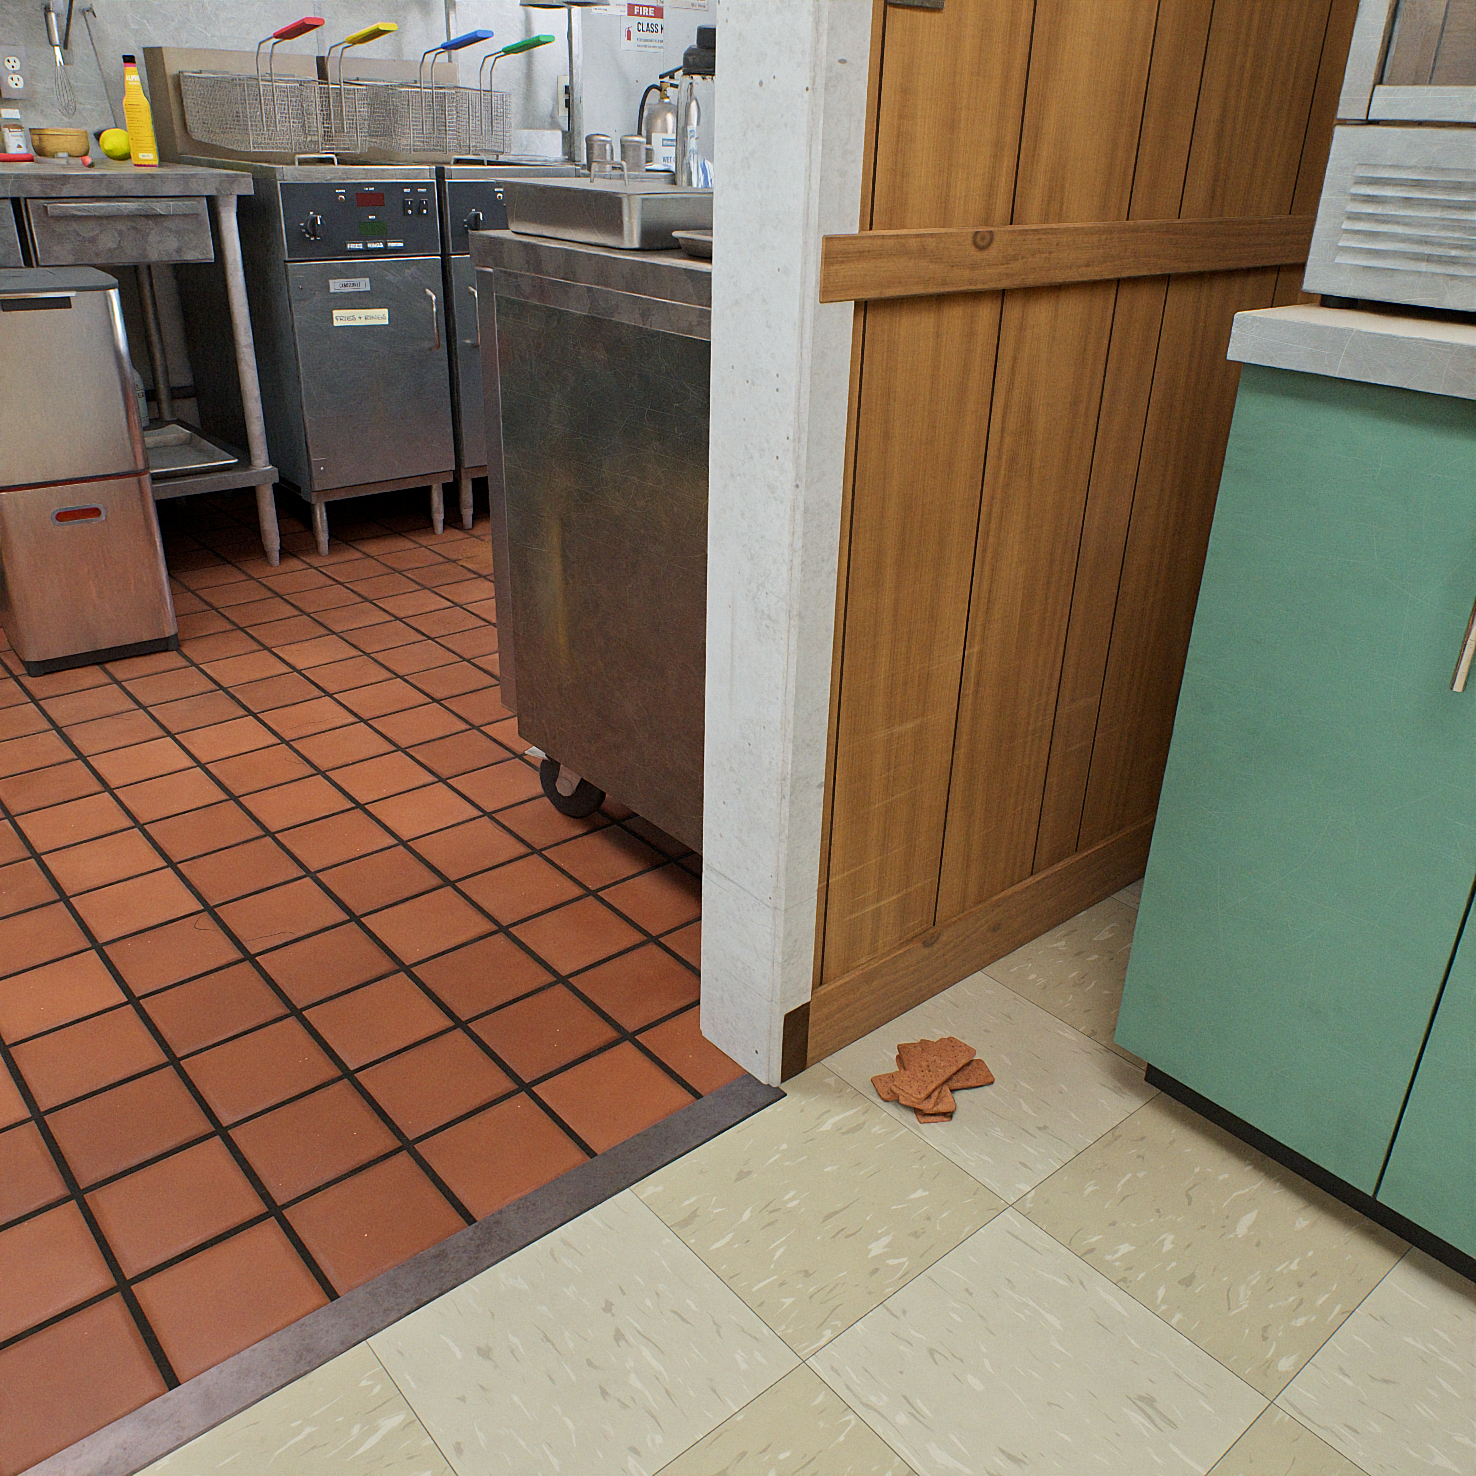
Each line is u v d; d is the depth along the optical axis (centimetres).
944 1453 112.5
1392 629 110.8
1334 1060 126.3
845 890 151.6
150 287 341.4
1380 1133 124.6
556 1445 112.1
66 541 250.5
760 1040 152.6
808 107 108.7
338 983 170.2
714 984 157.1
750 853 144.0
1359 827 117.9
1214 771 128.0
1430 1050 118.4
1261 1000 130.9
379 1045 159.2
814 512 124.4
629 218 154.6
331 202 296.7
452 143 341.0
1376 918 119.0
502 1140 145.1
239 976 171.0
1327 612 114.9
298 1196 137.0
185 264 344.1
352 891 190.3
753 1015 152.3
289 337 304.8
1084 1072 158.6
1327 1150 129.7
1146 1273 130.9
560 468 173.6
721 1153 144.3
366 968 173.4
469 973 173.1
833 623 131.9
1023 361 139.1
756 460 125.6
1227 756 126.5
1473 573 104.6
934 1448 112.9
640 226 155.2
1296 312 112.8
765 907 144.5
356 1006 166.0
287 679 259.8
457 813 212.3
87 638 259.4
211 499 376.4
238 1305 124.2
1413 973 117.7
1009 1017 167.9
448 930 182.0
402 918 184.3
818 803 140.6
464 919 184.6
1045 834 177.9
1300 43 152.2
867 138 114.1
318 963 174.1
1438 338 100.5
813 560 126.7
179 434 328.3
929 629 144.7
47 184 259.7
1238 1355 122.4
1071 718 171.6
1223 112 147.1
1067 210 135.2
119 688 253.4
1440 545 106.0
